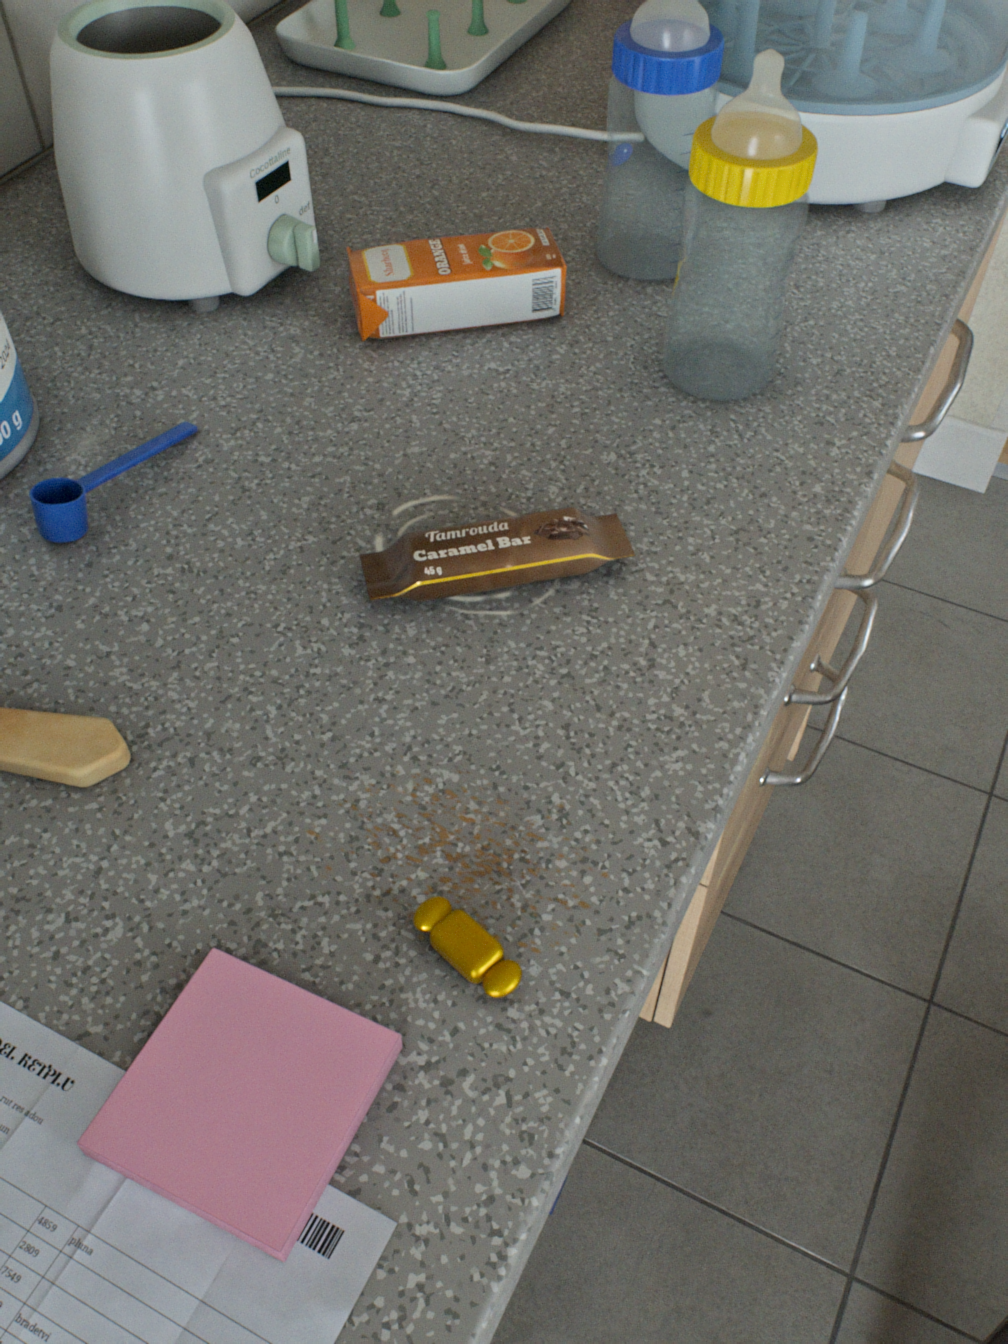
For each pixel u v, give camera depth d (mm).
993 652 1735
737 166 540
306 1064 390
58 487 563
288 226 668
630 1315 1167
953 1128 1287
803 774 1112
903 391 646
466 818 464
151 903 440
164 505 581
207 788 473
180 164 626
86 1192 373
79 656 518
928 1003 1381
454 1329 349
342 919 436
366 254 664
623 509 582
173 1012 401
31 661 515
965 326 873
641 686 509
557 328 682
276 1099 382
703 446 614
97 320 683
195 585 546
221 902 440
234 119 630
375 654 520
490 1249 364
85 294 700
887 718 1653
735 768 482
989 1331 1160
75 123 622
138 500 583
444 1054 403
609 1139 1277
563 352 667
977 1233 1218
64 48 609
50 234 743
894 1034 1356
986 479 1940
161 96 605
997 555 1867
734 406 636
